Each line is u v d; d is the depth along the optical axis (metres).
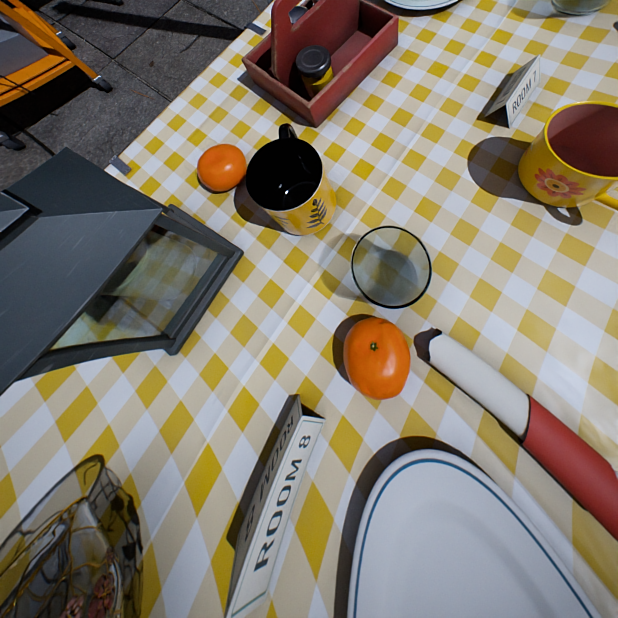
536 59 0.481
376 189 0.487
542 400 0.369
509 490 0.353
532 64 0.479
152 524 0.387
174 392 0.422
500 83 0.528
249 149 0.551
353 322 0.419
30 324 0.274
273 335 0.428
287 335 0.425
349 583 0.351
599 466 0.336
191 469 0.393
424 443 0.367
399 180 0.487
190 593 0.369
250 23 0.671
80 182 0.317
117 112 1.636
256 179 0.415
